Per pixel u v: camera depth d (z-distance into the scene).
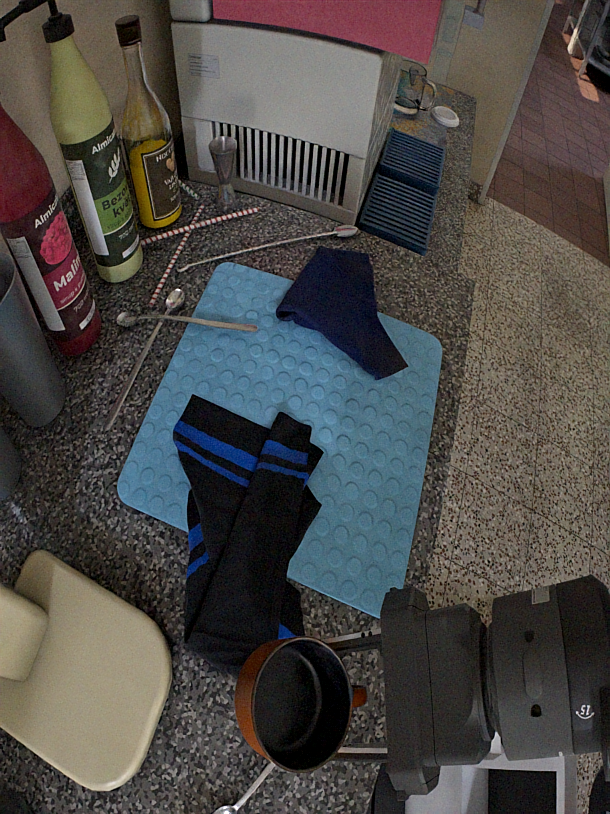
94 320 0.515
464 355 0.511
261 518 0.430
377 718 0.397
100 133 0.391
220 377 0.506
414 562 0.438
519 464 1.446
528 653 0.201
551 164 2.044
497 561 1.349
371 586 0.429
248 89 0.568
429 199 0.725
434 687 0.253
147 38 0.563
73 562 0.454
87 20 0.441
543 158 2.060
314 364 0.506
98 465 0.485
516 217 1.858
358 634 0.310
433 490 0.460
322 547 0.443
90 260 0.587
